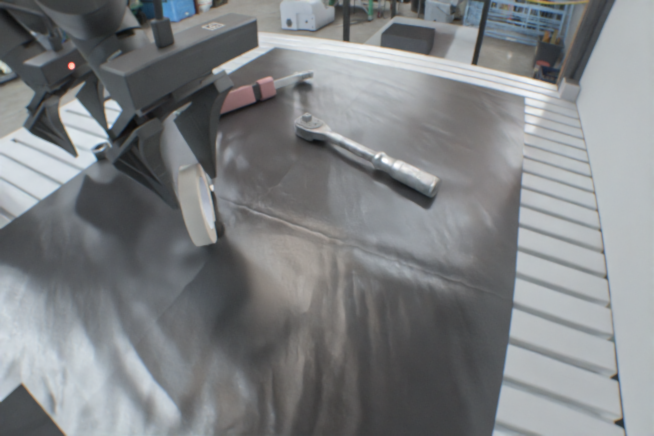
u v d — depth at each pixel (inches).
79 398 10.37
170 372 11.24
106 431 9.69
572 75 26.98
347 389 10.96
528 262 14.65
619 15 20.70
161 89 8.19
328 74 29.16
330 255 15.02
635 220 12.94
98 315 12.74
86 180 19.10
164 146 21.46
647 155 13.29
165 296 13.49
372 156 19.01
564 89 26.46
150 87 7.87
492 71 30.67
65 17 7.45
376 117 23.67
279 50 33.99
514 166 19.74
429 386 10.95
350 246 15.43
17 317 12.49
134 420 9.99
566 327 12.27
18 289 13.48
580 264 14.46
